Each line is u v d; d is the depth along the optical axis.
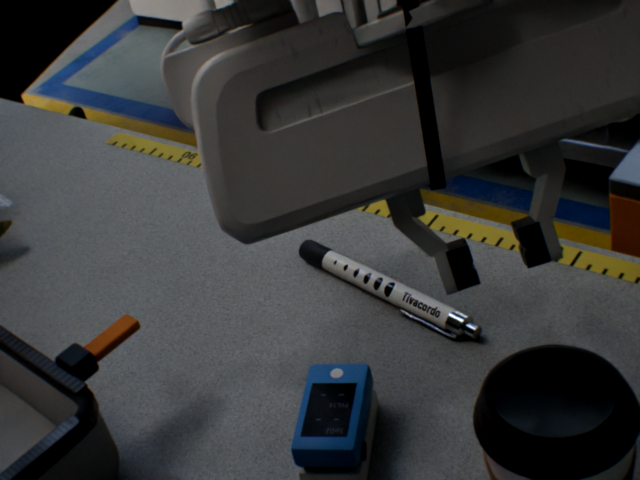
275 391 0.607
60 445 0.524
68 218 0.784
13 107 0.935
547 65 0.400
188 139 2.570
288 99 0.410
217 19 0.416
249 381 0.617
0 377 0.630
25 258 0.756
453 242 0.438
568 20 0.399
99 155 0.844
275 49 0.404
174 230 0.747
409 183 0.411
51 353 0.671
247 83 0.406
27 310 0.709
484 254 0.663
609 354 0.579
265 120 0.411
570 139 1.985
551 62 0.400
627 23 0.396
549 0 0.398
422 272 0.661
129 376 0.641
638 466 0.520
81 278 0.725
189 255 0.721
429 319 0.617
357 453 0.525
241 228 0.417
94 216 0.780
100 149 0.851
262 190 0.414
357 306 0.649
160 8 3.006
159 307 0.685
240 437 0.585
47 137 0.883
